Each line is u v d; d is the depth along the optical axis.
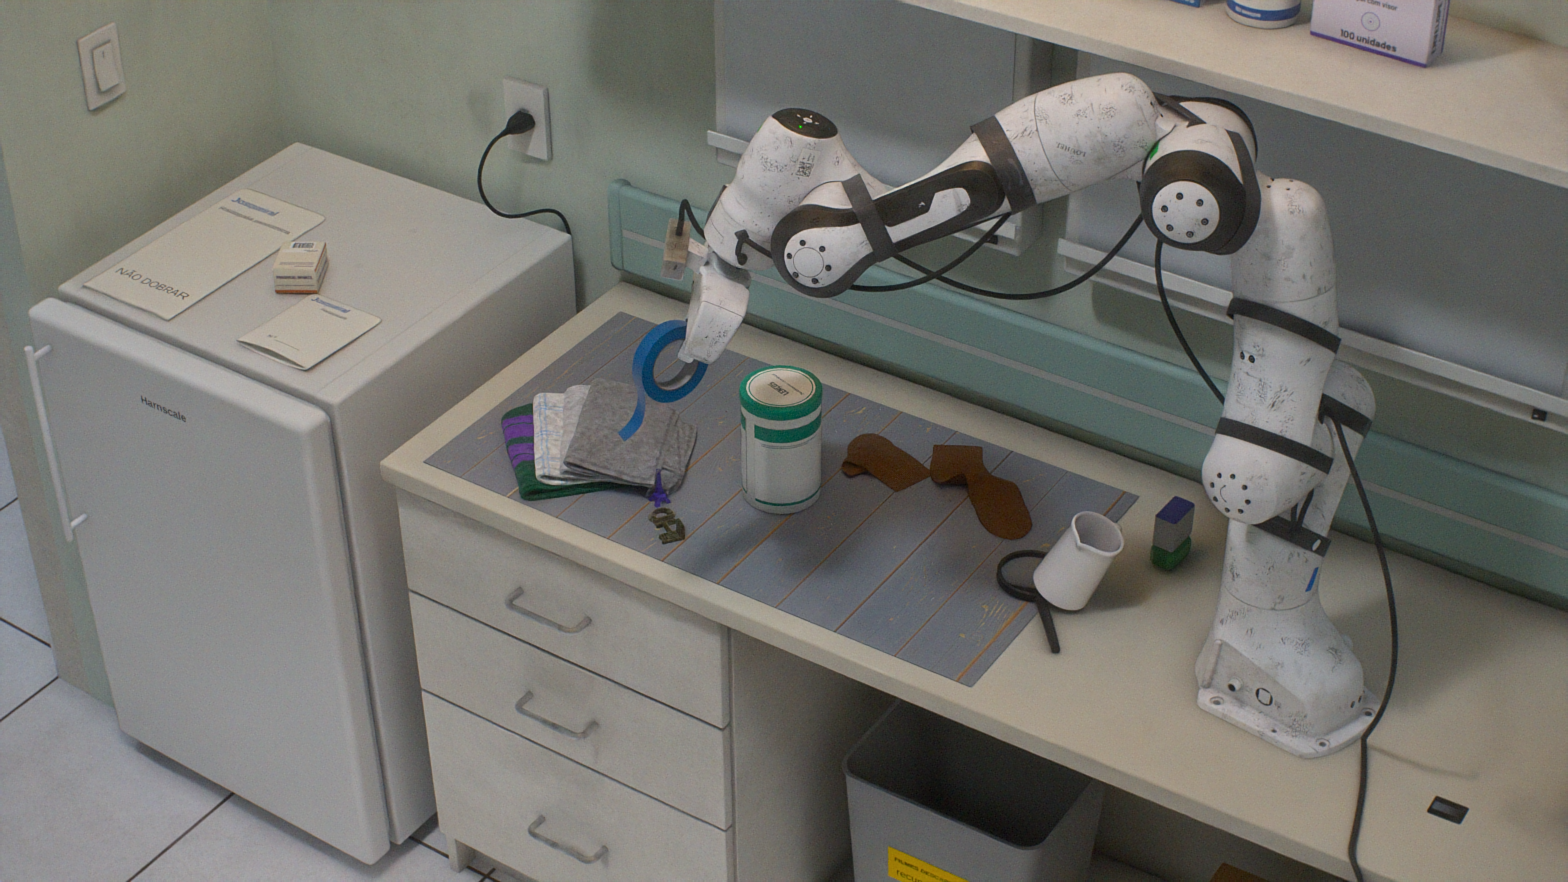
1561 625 2.808
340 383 3.124
